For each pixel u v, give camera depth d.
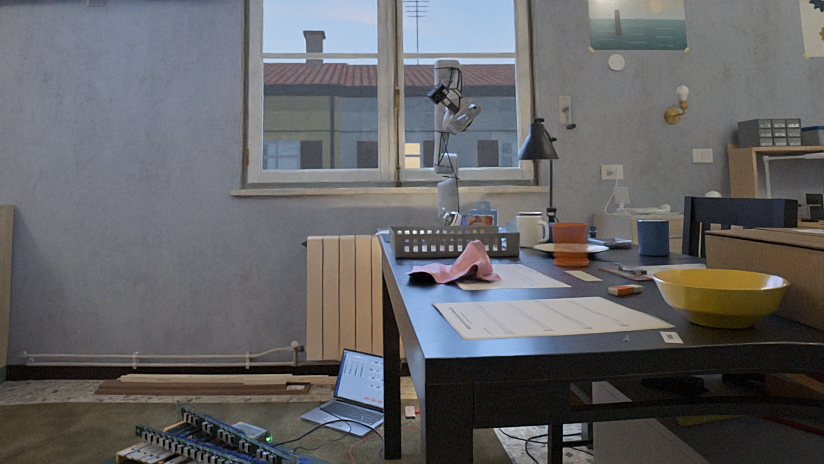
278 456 1.621
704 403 0.660
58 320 2.617
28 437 1.971
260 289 2.678
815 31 2.957
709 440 0.803
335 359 2.538
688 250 1.567
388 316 1.855
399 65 2.860
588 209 2.793
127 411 2.188
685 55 2.907
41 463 1.789
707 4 2.945
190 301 2.657
